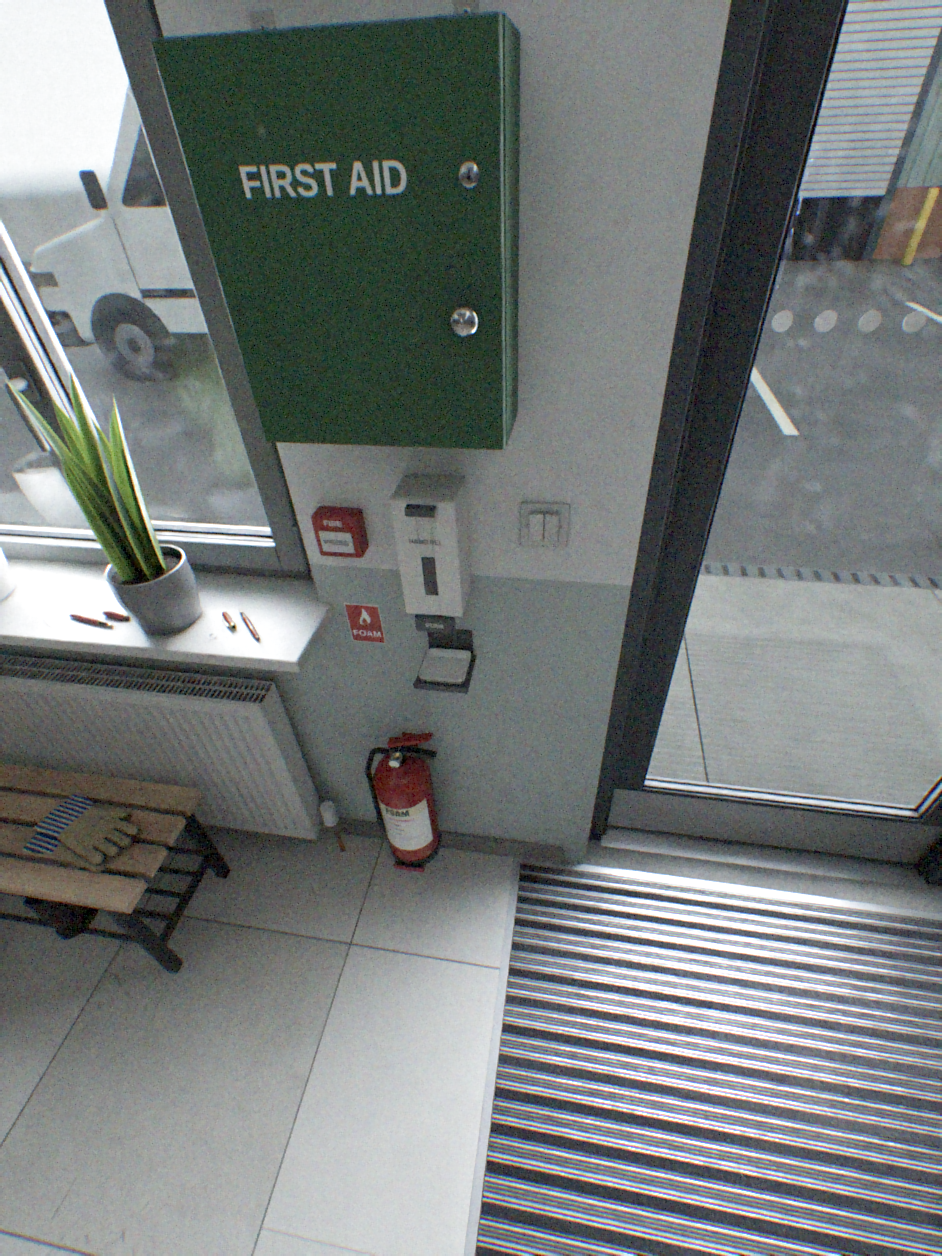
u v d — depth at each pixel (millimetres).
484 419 765
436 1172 1254
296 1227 1197
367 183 617
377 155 601
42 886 1315
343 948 1613
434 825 1554
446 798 1662
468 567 1084
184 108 601
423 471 994
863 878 1715
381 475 1012
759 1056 1393
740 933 1609
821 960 1553
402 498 928
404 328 707
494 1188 1232
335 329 721
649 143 671
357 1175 1254
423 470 993
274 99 584
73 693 1423
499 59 539
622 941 1603
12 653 1543
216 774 1578
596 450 920
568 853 1752
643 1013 1472
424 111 572
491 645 1237
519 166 704
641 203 709
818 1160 1249
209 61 573
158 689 1387
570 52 633
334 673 1381
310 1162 1273
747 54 670
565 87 652
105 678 1420
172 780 1643
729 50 671
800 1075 1365
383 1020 1476
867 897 1673
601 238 738
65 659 1521
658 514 1067
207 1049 1440
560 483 967
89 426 944
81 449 1002
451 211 622
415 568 1009
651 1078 1375
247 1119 1333
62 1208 1230
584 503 984
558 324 811
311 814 1672
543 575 1096
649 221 719
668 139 667
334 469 1020
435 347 716
